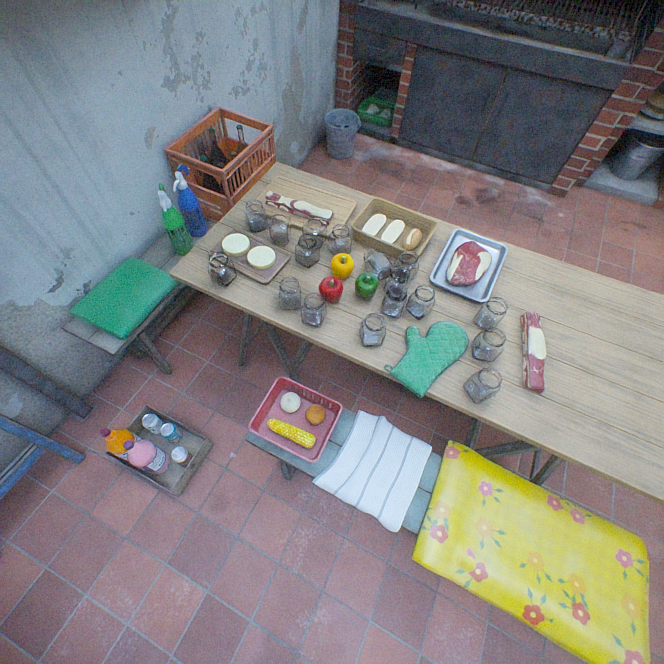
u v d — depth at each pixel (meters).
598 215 2.706
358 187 2.783
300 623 1.423
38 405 1.627
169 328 2.076
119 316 1.516
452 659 1.390
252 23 1.862
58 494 1.623
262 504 1.626
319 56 2.545
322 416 1.326
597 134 2.413
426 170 2.920
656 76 2.252
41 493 1.624
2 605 1.429
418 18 2.385
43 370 1.576
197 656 1.367
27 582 1.465
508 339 1.238
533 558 1.168
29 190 1.251
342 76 2.844
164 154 1.682
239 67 1.896
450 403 1.120
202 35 1.623
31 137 1.198
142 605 1.436
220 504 1.621
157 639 1.388
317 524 1.594
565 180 2.692
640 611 1.113
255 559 1.521
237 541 1.552
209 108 1.819
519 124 2.572
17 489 1.630
